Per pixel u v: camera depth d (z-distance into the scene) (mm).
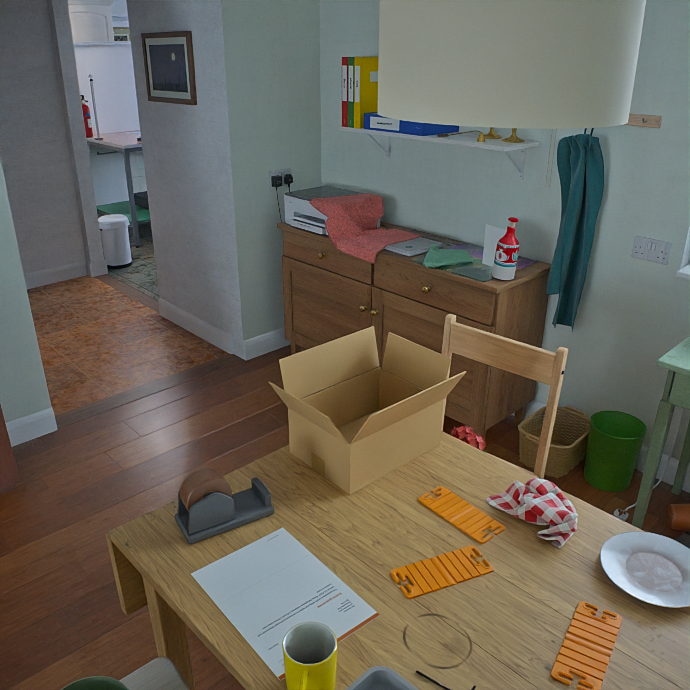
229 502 1300
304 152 3588
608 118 724
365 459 1427
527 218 2832
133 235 6235
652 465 2220
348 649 1058
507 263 2553
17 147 4505
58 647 1933
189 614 1122
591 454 2636
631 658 1034
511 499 1404
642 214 2457
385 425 1417
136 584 1412
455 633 1087
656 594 1144
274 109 3363
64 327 4185
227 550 1269
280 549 1272
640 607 1132
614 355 2716
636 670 1013
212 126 3313
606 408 2816
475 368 2730
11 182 4551
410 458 1544
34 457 2850
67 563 2259
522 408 3054
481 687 991
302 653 1011
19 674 1841
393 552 1266
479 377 2728
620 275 2595
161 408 3248
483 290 2584
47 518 2477
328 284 3277
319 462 1489
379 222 3310
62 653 1913
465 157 2974
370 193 3482
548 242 2791
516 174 2807
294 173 3585
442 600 1154
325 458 1465
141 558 1246
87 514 2502
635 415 2723
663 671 1010
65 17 4367
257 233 3539
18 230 4688
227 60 3089
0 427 2483
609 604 1140
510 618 1115
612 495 2615
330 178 3676
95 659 1896
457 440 1629
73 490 2639
